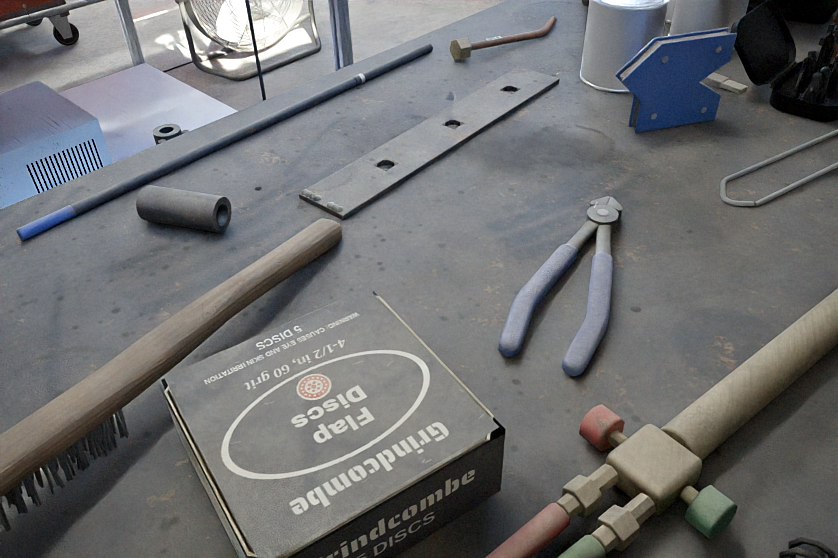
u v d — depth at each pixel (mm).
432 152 611
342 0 1508
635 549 334
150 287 489
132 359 389
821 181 569
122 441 389
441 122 652
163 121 2045
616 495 356
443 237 525
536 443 381
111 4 3504
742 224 528
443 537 341
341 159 615
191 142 645
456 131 638
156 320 464
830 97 668
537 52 780
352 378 354
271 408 340
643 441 356
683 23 760
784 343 399
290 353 368
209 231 538
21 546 343
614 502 353
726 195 558
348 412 337
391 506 307
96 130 1632
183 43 3094
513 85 707
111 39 3151
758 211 540
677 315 455
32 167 1564
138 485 368
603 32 671
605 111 670
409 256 509
